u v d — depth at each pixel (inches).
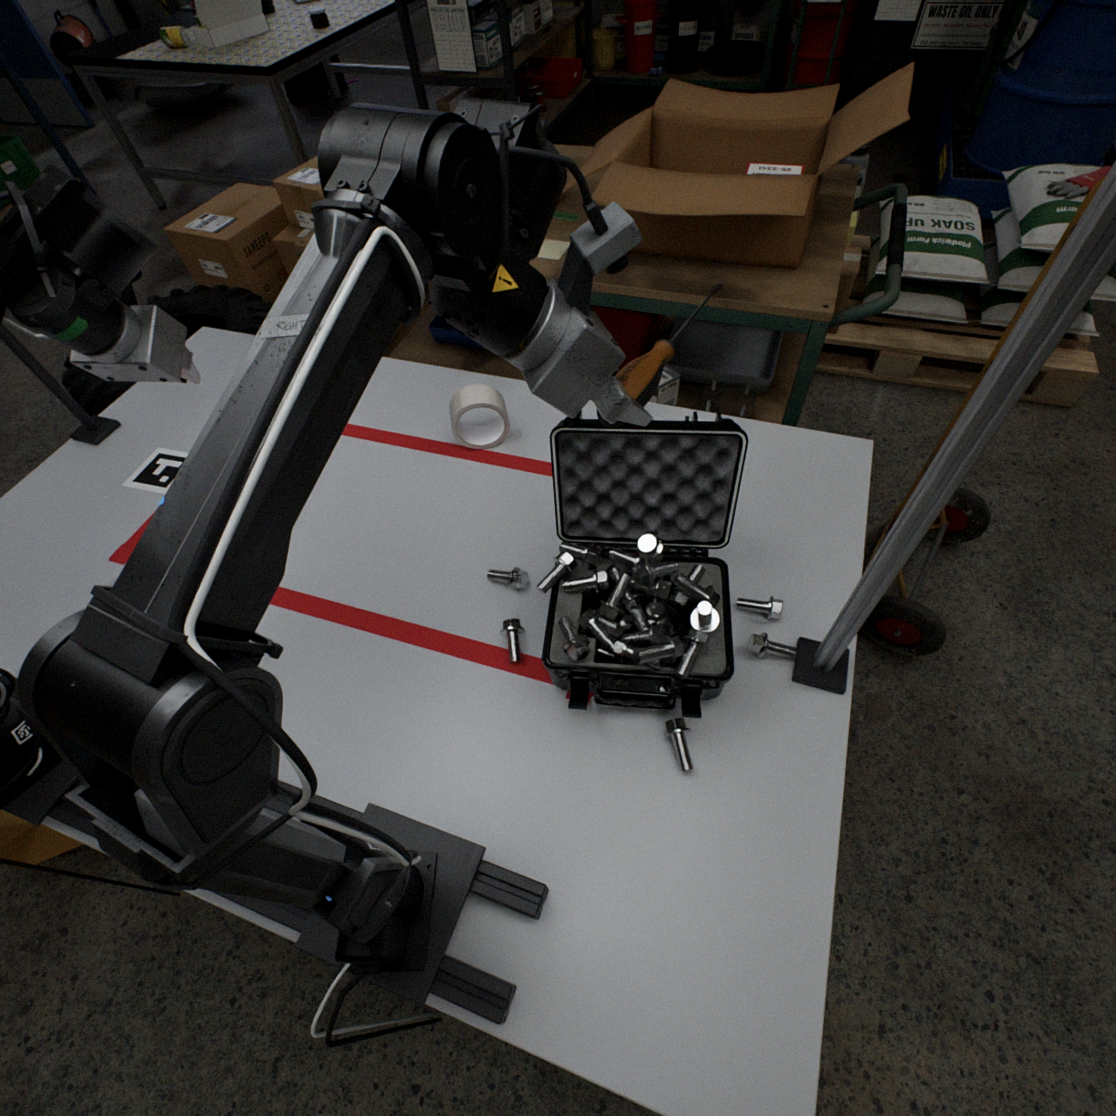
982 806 52.31
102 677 9.17
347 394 10.54
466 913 23.21
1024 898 48.12
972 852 50.28
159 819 11.12
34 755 25.53
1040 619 62.45
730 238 41.34
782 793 25.01
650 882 23.41
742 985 21.30
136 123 176.00
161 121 175.54
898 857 50.44
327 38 111.15
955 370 85.25
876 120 37.60
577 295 14.88
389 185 10.21
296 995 47.65
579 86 149.37
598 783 25.76
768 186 36.42
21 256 17.04
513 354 15.32
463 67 116.74
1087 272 12.16
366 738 27.66
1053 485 72.84
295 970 48.64
